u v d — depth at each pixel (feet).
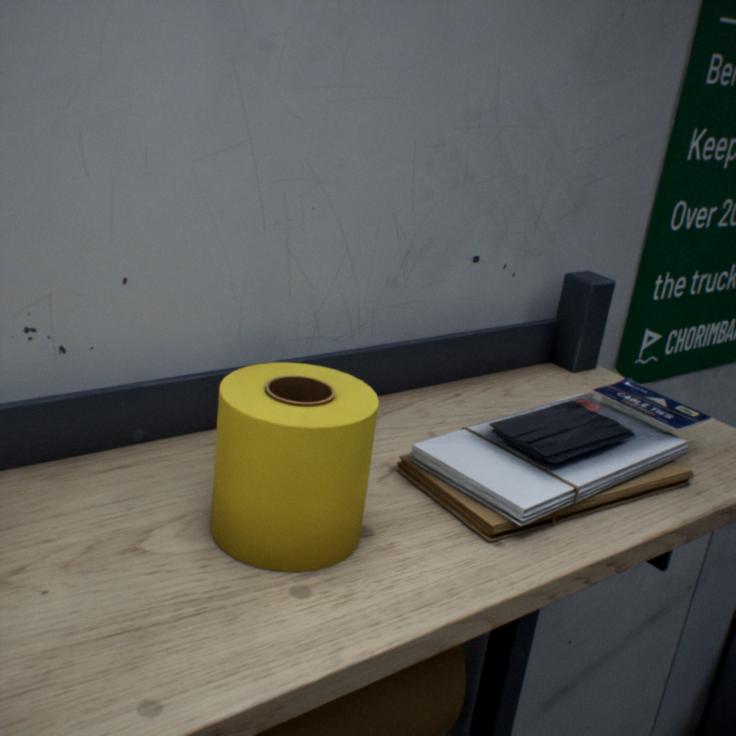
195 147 2.209
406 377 2.833
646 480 2.402
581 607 4.309
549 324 3.189
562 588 2.036
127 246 2.194
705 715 5.915
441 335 2.898
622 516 2.295
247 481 1.827
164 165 2.176
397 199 2.670
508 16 2.678
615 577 4.414
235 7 2.142
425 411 2.732
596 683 4.717
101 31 1.972
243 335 2.504
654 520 2.298
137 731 1.440
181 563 1.866
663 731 5.555
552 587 2.007
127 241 2.189
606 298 3.163
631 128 3.226
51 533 1.902
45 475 2.110
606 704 4.890
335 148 2.467
